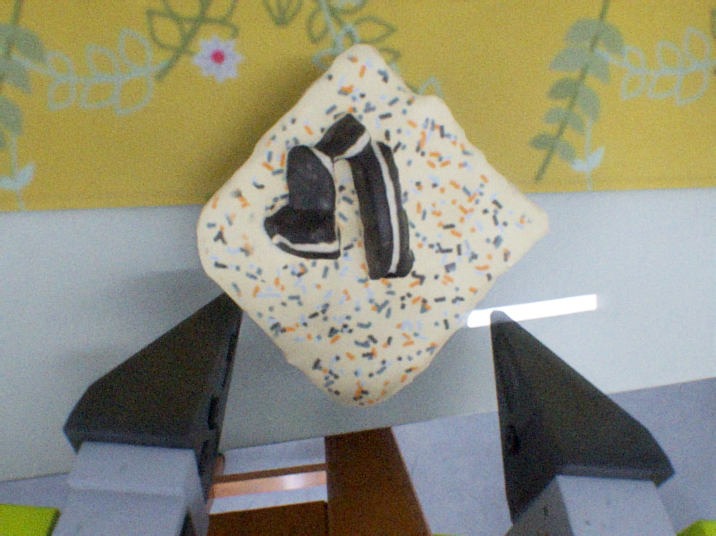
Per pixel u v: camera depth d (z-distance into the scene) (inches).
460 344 7.18
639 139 7.01
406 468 8.44
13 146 6.31
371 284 5.40
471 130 6.79
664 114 7.00
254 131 6.55
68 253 6.59
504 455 5.36
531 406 4.83
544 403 4.76
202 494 4.57
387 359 5.50
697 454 48.25
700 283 7.41
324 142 4.93
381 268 4.99
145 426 3.96
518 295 7.18
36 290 6.60
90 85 6.31
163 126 6.44
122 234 6.62
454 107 6.74
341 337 5.38
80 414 3.97
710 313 7.47
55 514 4.09
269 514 7.53
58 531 3.61
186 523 4.10
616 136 6.97
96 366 6.77
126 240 6.64
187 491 3.95
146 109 6.40
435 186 5.27
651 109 6.98
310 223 4.83
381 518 7.08
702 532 4.02
